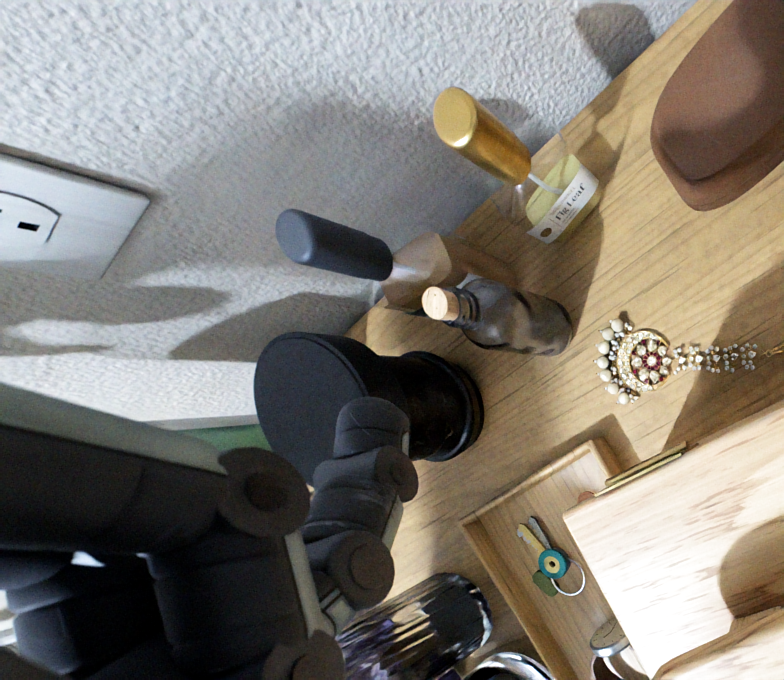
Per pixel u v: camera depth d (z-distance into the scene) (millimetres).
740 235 254
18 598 65
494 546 353
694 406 287
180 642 66
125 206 197
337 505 108
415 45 200
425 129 239
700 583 175
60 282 218
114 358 277
